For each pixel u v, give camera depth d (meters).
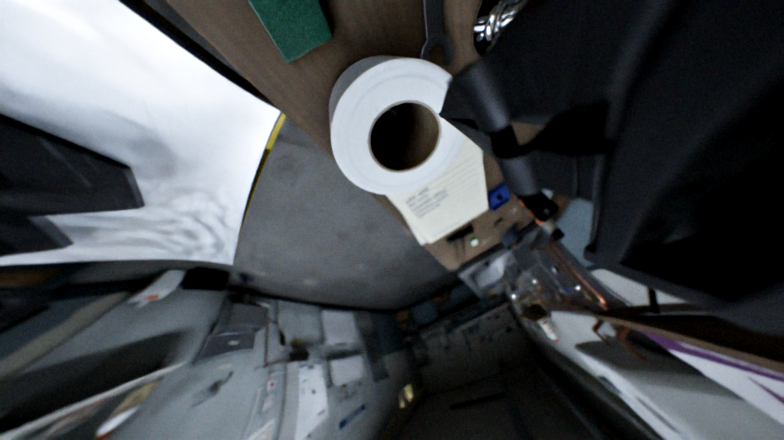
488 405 2.538
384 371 3.377
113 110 0.175
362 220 1.744
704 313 0.376
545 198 0.449
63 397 1.119
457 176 0.365
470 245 0.746
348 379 2.419
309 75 0.176
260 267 1.801
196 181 0.238
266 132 0.229
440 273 3.842
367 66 0.128
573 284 0.755
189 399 1.291
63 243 0.262
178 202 0.253
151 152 0.201
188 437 1.256
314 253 1.912
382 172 0.200
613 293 0.610
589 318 0.856
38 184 0.207
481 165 0.360
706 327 0.343
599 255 0.056
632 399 0.618
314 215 1.500
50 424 1.093
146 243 0.295
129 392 1.192
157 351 1.282
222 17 0.134
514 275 1.296
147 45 0.153
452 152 0.207
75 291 1.248
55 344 1.161
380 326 4.344
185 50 0.155
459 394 3.348
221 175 0.246
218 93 0.176
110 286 1.306
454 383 3.876
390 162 0.214
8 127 0.176
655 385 0.535
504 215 0.635
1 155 0.189
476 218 0.577
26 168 0.196
